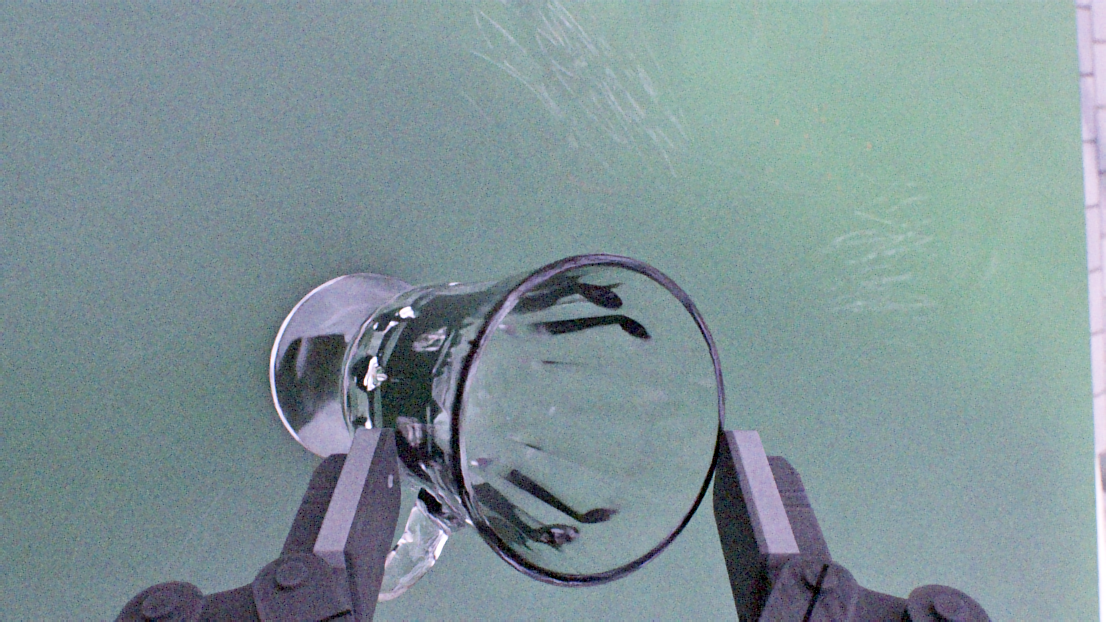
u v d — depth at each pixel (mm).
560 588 303
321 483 156
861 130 389
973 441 456
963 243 442
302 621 121
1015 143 468
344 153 251
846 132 383
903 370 416
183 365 228
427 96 265
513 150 284
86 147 212
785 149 360
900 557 422
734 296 346
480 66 275
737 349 349
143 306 221
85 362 214
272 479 243
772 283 359
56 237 209
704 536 343
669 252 325
